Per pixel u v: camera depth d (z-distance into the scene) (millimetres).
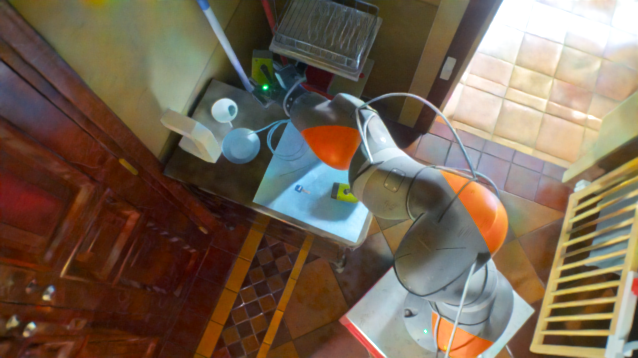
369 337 1530
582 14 2759
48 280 1166
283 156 1517
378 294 1568
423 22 1750
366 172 953
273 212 1469
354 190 990
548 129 2553
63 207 1132
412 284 838
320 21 1808
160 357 2228
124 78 1164
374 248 2373
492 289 972
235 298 2305
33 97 904
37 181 1012
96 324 1499
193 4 1353
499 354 2231
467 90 2619
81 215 1189
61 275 1208
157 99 1355
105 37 1039
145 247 1652
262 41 2020
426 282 817
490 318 1112
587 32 2725
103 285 1446
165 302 2048
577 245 2377
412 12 1723
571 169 2400
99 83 1078
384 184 927
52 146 1006
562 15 2757
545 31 2725
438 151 2518
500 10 2766
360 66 1740
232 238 2387
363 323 1542
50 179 1055
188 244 2040
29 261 1064
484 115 2577
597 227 2303
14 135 885
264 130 1546
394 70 2116
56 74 918
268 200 1479
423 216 864
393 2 1713
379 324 1541
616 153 2018
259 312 2285
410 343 1525
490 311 1042
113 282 1507
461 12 1626
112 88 1132
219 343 2245
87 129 1090
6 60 806
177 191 1698
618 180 2243
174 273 2032
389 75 2169
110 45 1066
